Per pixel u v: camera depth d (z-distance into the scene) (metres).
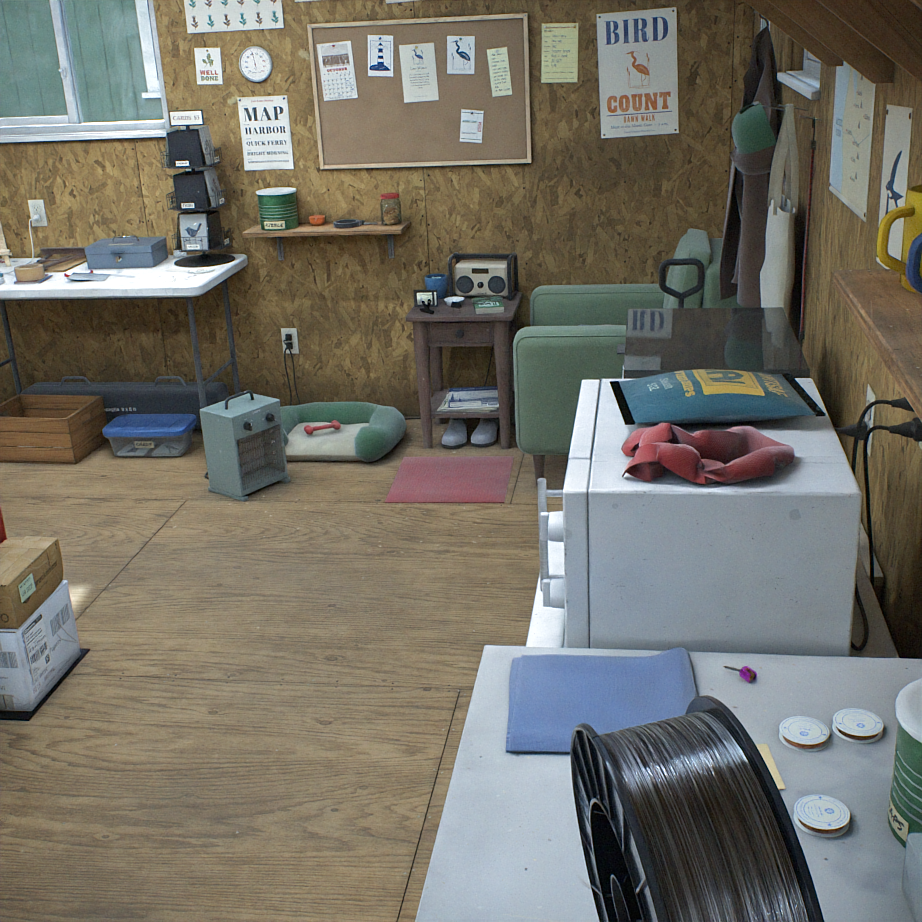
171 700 3.083
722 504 1.410
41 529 4.181
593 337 4.061
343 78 4.656
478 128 4.651
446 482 4.399
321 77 4.667
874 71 1.897
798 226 3.068
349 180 4.813
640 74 4.502
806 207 2.918
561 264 4.813
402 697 3.044
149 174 4.925
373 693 3.069
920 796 1.081
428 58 4.582
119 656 3.312
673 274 4.372
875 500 2.023
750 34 4.397
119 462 4.786
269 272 5.006
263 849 2.513
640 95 4.530
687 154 4.585
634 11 4.424
